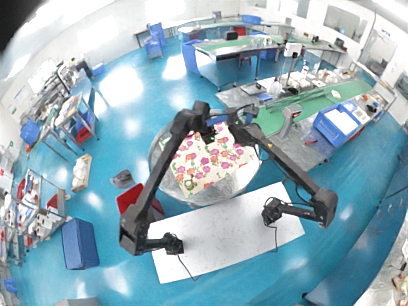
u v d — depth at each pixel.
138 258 1.459
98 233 1.541
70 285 1.169
